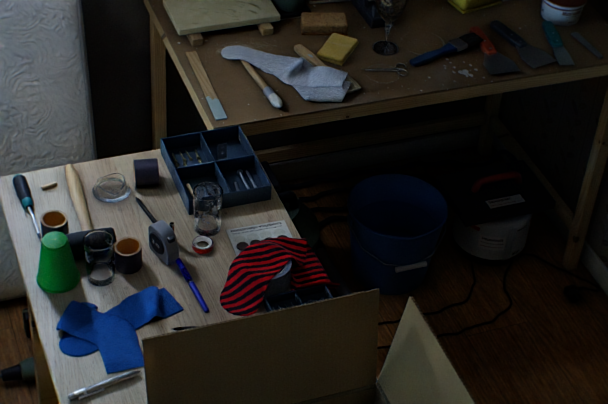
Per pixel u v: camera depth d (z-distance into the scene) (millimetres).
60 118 3168
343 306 2008
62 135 3193
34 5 3003
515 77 3059
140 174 2643
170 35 3107
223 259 2523
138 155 2757
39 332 2343
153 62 3366
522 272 3638
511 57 3126
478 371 3334
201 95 2923
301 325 1997
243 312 2410
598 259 3595
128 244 2490
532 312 3515
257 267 2436
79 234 2473
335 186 3882
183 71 3008
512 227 3550
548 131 3743
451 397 1897
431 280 3590
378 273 3477
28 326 3289
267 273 2423
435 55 3081
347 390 2108
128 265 2457
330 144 3795
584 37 3219
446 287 3571
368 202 3581
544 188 3597
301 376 2051
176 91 3536
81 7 3089
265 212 2639
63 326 2337
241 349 1978
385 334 3418
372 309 2033
